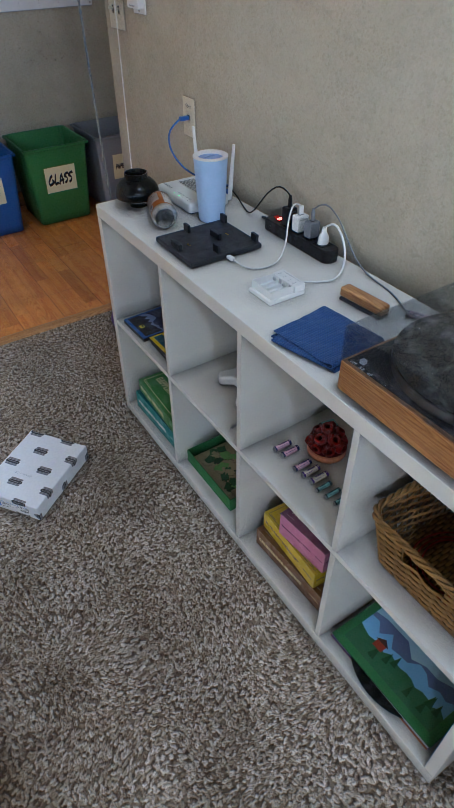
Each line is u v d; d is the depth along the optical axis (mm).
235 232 1436
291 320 1153
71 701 1327
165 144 1971
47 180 3227
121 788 1191
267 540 1552
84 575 1584
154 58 1824
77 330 2522
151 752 1244
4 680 1364
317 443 1349
